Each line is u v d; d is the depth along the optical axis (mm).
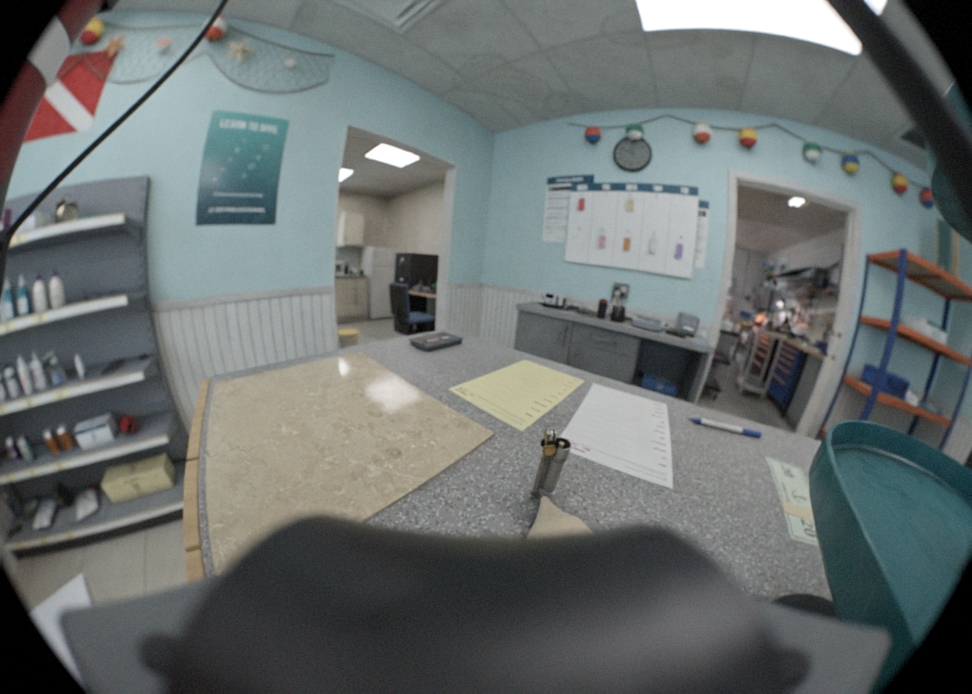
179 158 477
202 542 75
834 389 685
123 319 419
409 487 185
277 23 450
